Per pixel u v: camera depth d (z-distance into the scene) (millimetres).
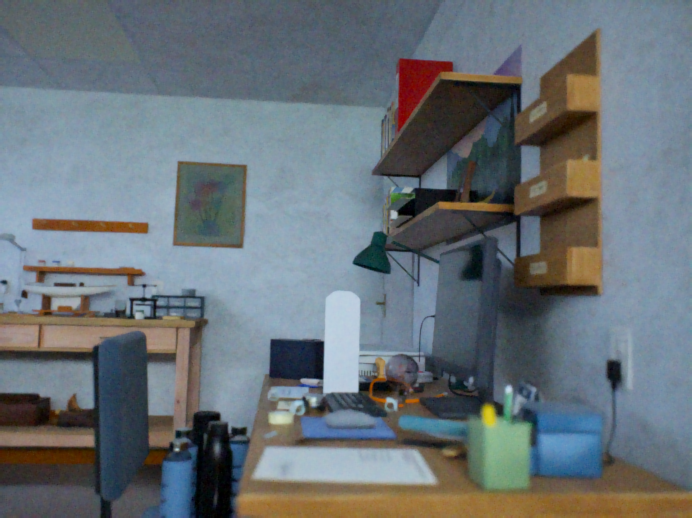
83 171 3998
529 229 1680
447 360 1691
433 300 2710
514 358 1756
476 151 2166
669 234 1070
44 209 3956
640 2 1182
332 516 888
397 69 2452
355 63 3466
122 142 4036
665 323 1073
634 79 1194
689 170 1023
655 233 1110
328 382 1872
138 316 3383
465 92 1842
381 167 2875
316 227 4117
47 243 3943
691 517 947
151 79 3794
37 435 3323
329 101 4126
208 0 2781
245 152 4109
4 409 3444
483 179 2077
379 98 4042
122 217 4000
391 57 3367
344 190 4154
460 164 2354
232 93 4019
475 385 1411
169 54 3406
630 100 1206
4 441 3305
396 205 2214
